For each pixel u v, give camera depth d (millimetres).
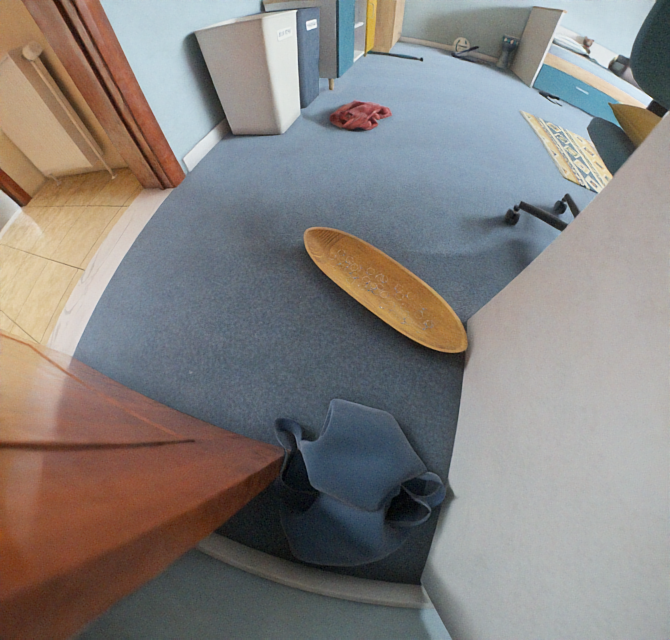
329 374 541
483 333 485
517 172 876
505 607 152
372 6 1154
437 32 1940
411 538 394
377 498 331
